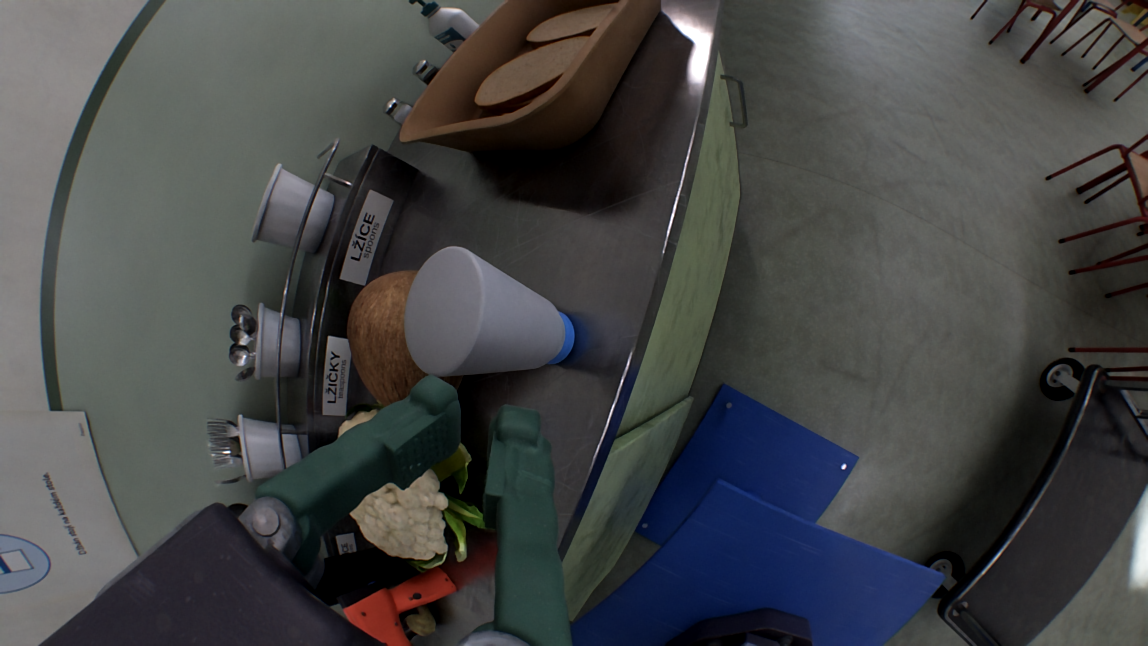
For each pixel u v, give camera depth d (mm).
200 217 150
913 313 652
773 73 978
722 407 919
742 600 236
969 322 487
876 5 611
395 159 334
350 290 333
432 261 149
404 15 318
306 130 288
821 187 870
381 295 188
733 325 960
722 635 195
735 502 283
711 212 498
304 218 244
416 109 274
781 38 961
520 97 260
